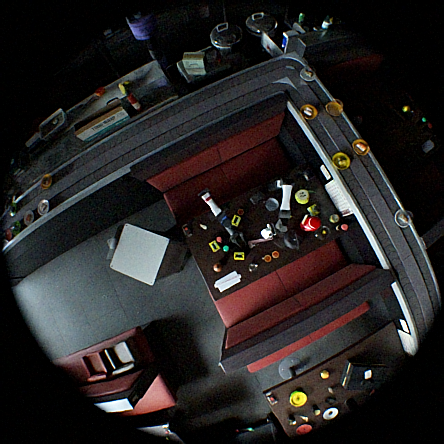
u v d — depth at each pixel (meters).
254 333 1.568
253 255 1.821
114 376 1.989
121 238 1.769
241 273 1.805
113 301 2.557
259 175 2.211
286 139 2.135
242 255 1.755
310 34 1.613
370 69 2.131
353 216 1.647
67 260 2.668
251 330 1.616
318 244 1.804
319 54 1.718
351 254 1.976
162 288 2.549
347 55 1.780
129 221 2.695
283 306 1.778
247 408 2.279
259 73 1.734
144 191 2.263
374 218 1.505
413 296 1.401
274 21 1.969
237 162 2.244
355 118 1.747
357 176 1.554
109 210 2.256
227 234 1.859
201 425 2.266
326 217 1.833
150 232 1.762
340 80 2.142
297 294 1.895
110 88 1.952
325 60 1.750
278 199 1.879
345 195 1.587
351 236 1.822
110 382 1.778
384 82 2.802
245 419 2.256
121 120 1.656
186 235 1.859
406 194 2.094
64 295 2.600
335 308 1.413
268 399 1.616
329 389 1.588
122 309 2.537
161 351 2.280
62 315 2.562
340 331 2.359
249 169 2.227
